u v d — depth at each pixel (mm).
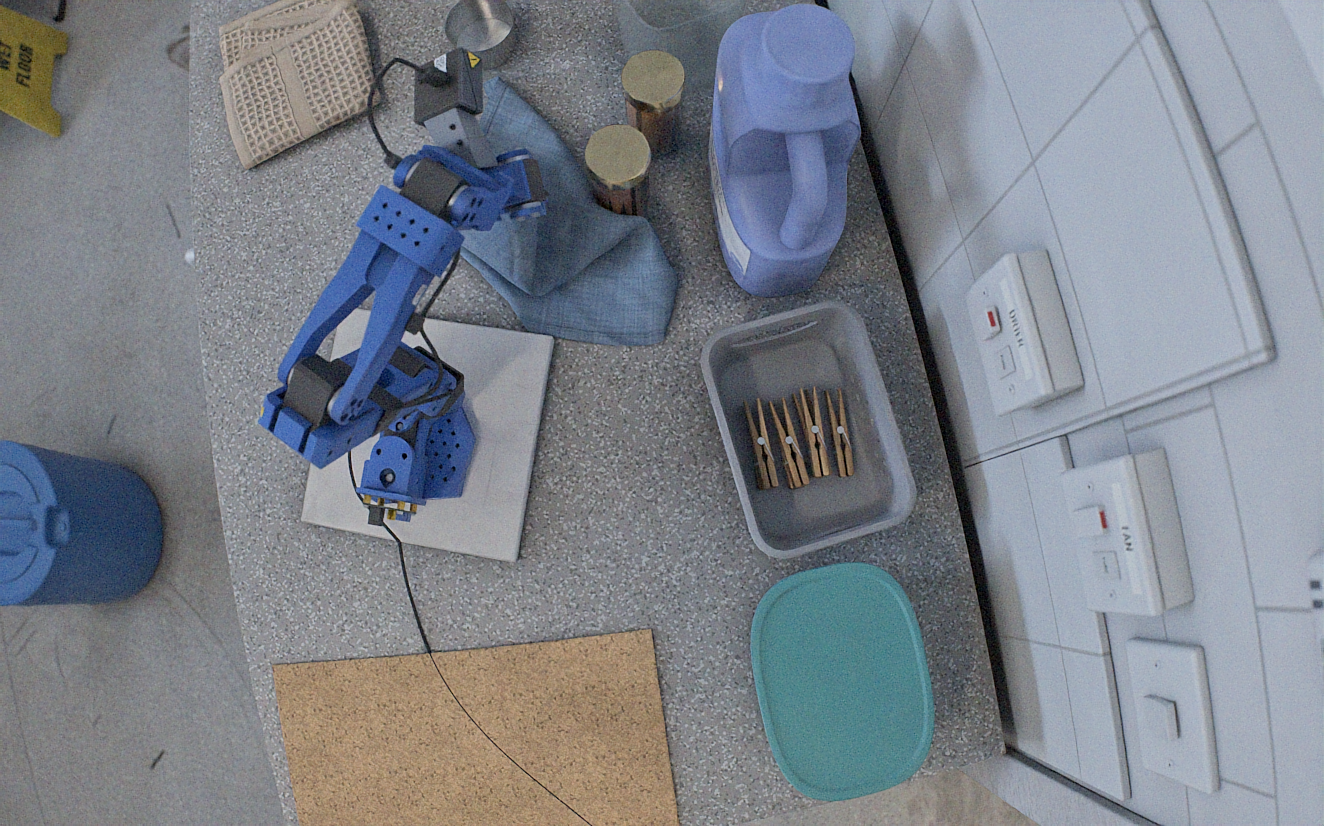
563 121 839
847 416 789
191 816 1590
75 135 1834
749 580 771
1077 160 468
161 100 1841
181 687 1634
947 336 755
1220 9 317
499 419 781
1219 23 321
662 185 827
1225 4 313
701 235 819
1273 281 332
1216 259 361
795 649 665
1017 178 552
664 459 788
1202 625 434
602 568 774
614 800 738
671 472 786
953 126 634
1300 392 327
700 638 763
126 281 1771
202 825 1587
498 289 804
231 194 833
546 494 784
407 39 857
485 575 773
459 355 790
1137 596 452
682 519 780
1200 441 416
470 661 758
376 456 702
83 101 1848
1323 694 298
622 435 792
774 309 808
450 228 526
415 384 631
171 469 1705
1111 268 460
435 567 775
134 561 1570
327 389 531
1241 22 306
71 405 1729
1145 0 366
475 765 743
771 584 770
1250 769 390
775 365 797
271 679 759
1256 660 382
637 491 784
